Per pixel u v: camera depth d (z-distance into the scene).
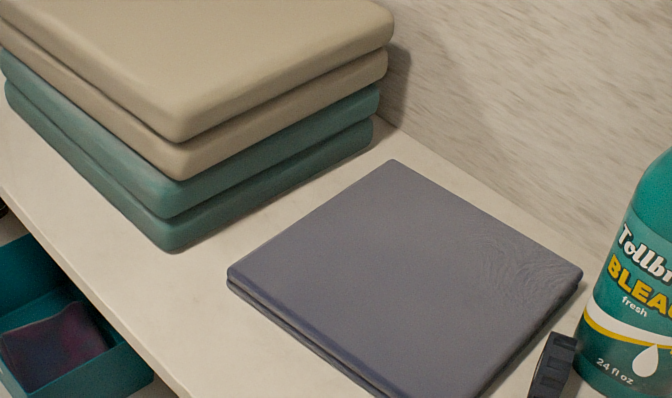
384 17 0.675
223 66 0.587
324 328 0.557
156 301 0.593
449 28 0.693
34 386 1.086
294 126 0.663
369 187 0.679
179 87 0.561
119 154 0.616
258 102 0.602
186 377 0.543
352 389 0.549
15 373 1.102
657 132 0.582
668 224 0.461
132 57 0.587
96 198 0.674
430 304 0.583
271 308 0.574
